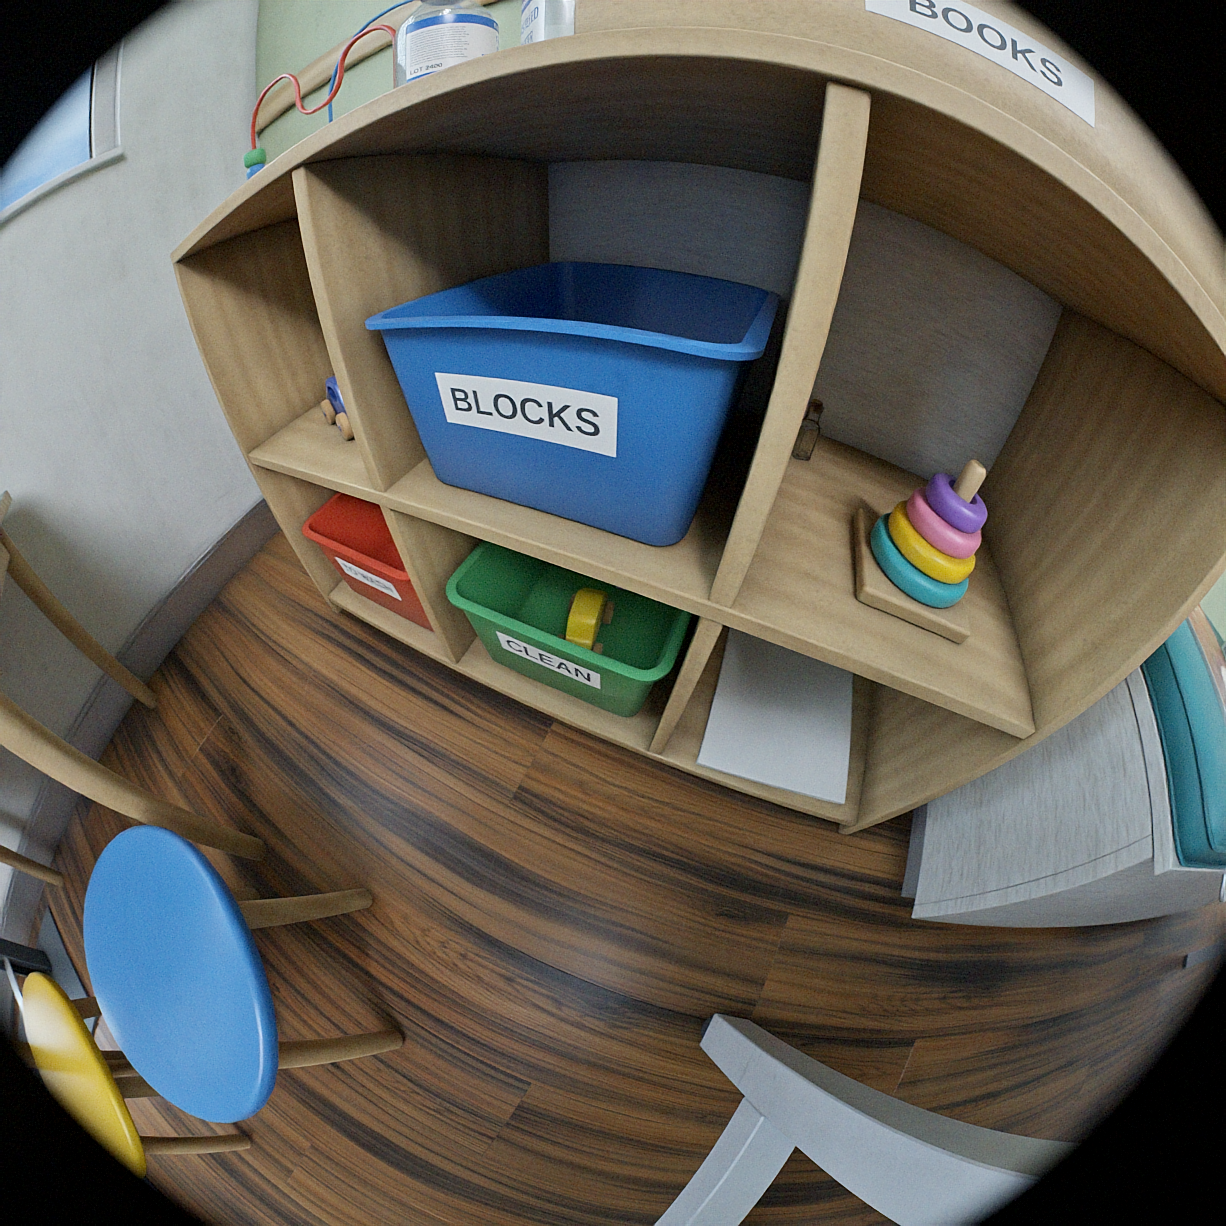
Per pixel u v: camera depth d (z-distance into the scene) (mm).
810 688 536
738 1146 107
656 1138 200
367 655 624
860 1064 228
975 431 315
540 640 414
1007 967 246
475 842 457
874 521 300
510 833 468
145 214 191
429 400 262
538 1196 127
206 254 218
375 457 308
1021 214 63
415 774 509
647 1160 175
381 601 599
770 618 254
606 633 597
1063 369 179
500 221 298
